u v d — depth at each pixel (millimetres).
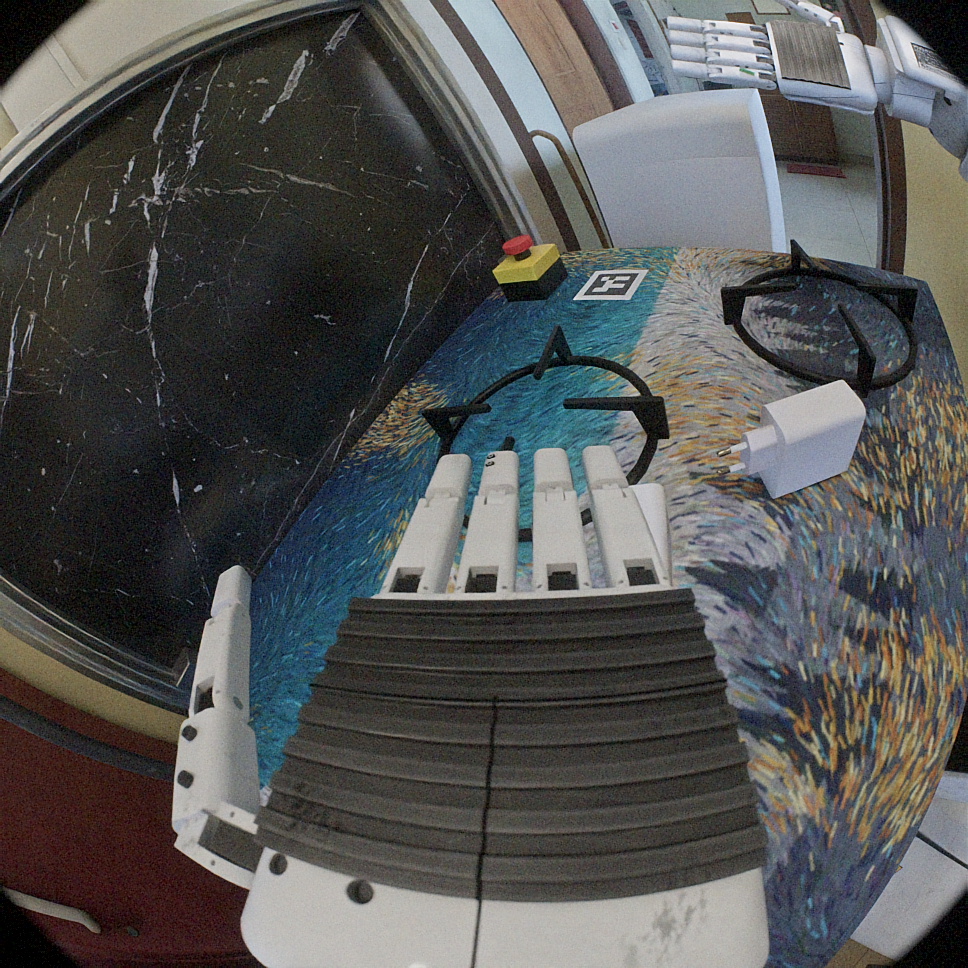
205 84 182
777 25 80
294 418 412
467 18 604
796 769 121
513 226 520
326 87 277
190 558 353
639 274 426
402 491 381
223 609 120
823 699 134
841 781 102
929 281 346
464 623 75
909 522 147
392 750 52
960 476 131
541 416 353
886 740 98
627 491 125
